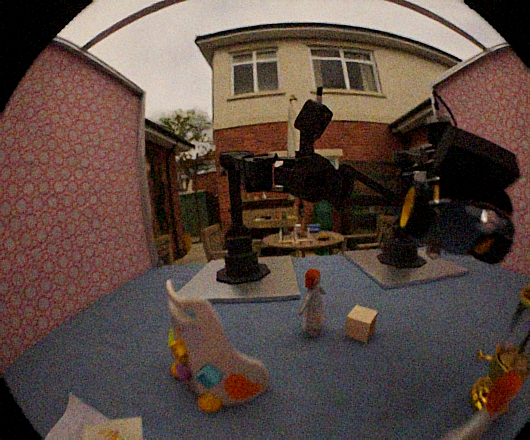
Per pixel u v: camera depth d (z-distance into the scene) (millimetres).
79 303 442
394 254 687
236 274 659
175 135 3376
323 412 203
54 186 352
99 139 520
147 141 3023
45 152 289
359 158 3746
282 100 3514
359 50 3118
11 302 180
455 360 224
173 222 4023
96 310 459
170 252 2978
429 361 245
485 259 143
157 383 246
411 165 594
